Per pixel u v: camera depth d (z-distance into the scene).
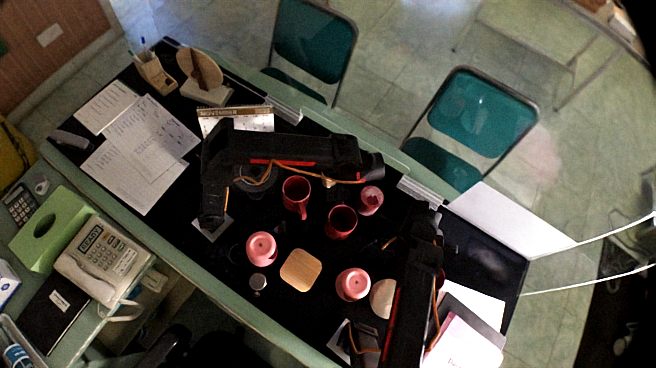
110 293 0.777
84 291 0.816
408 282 0.494
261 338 1.458
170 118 1.043
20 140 1.587
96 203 0.916
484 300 0.881
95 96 1.057
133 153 0.978
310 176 1.003
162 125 1.029
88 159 0.957
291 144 0.561
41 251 0.770
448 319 0.840
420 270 0.510
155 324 1.364
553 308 1.618
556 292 1.658
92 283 0.765
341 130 1.096
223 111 0.906
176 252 0.877
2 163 1.328
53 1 1.608
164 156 0.983
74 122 1.013
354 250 0.915
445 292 0.883
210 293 0.841
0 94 1.610
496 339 0.830
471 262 0.928
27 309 0.761
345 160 0.585
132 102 1.051
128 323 1.098
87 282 0.761
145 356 0.843
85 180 0.940
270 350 1.439
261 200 0.955
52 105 1.892
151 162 0.970
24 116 1.839
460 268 0.918
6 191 1.454
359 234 0.936
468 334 0.820
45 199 0.913
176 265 0.862
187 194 0.943
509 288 0.902
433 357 0.790
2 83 1.586
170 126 1.030
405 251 0.542
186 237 0.889
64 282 0.805
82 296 0.796
